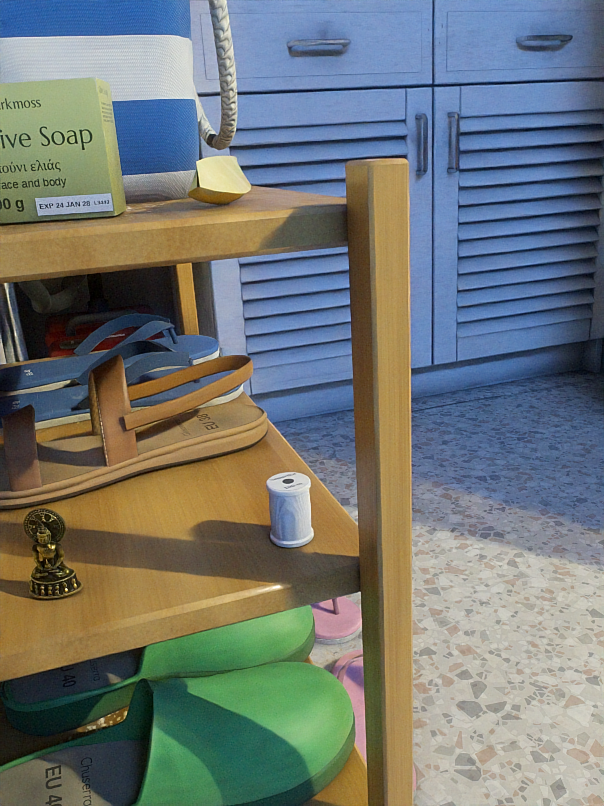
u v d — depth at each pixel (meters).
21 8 0.385
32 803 0.475
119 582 0.411
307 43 1.207
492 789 0.639
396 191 0.317
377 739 0.430
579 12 1.379
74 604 0.393
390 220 0.320
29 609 0.391
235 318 1.352
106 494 0.518
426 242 1.429
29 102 0.329
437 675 0.779
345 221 0.346
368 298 0.334
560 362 1.701
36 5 0.386
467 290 1.506
